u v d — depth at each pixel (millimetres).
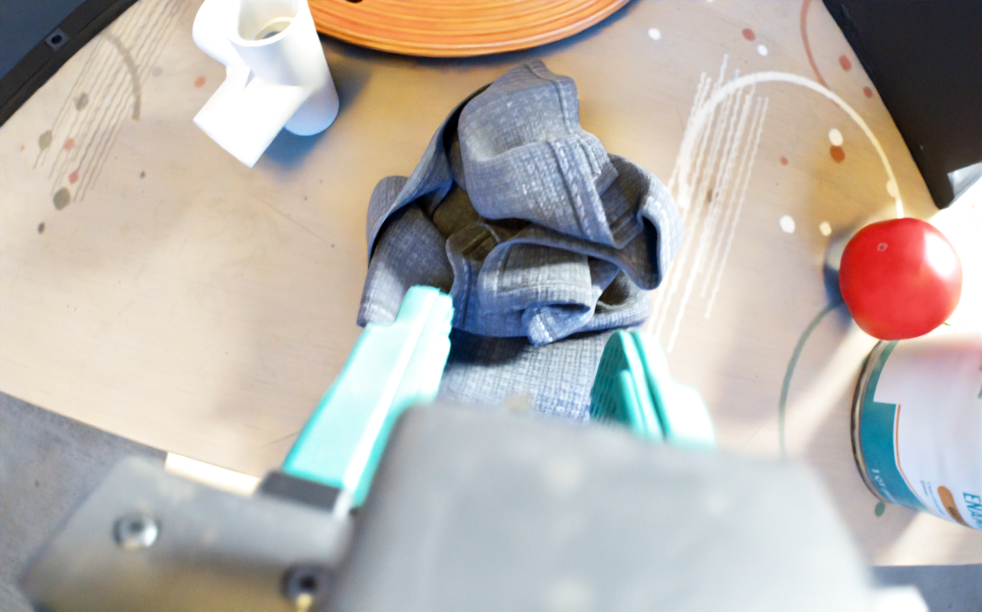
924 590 1075
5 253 206
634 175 191
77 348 209
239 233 223
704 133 256
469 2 224
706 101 258
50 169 212
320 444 71
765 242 256
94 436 862
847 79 273
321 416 77
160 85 222
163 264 218
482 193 179
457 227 232
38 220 210
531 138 190
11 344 204
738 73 262
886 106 277
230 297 221
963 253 278
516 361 202
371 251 214
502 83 204
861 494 255
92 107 217
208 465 365
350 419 77
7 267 206
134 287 215
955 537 264
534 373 197
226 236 222
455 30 222
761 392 250
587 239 187
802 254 259
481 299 187
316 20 213
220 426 216
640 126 251
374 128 234
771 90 264
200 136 224
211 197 223
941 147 252
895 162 274
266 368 221
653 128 252
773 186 259
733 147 258
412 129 237
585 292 177
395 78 237
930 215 275
